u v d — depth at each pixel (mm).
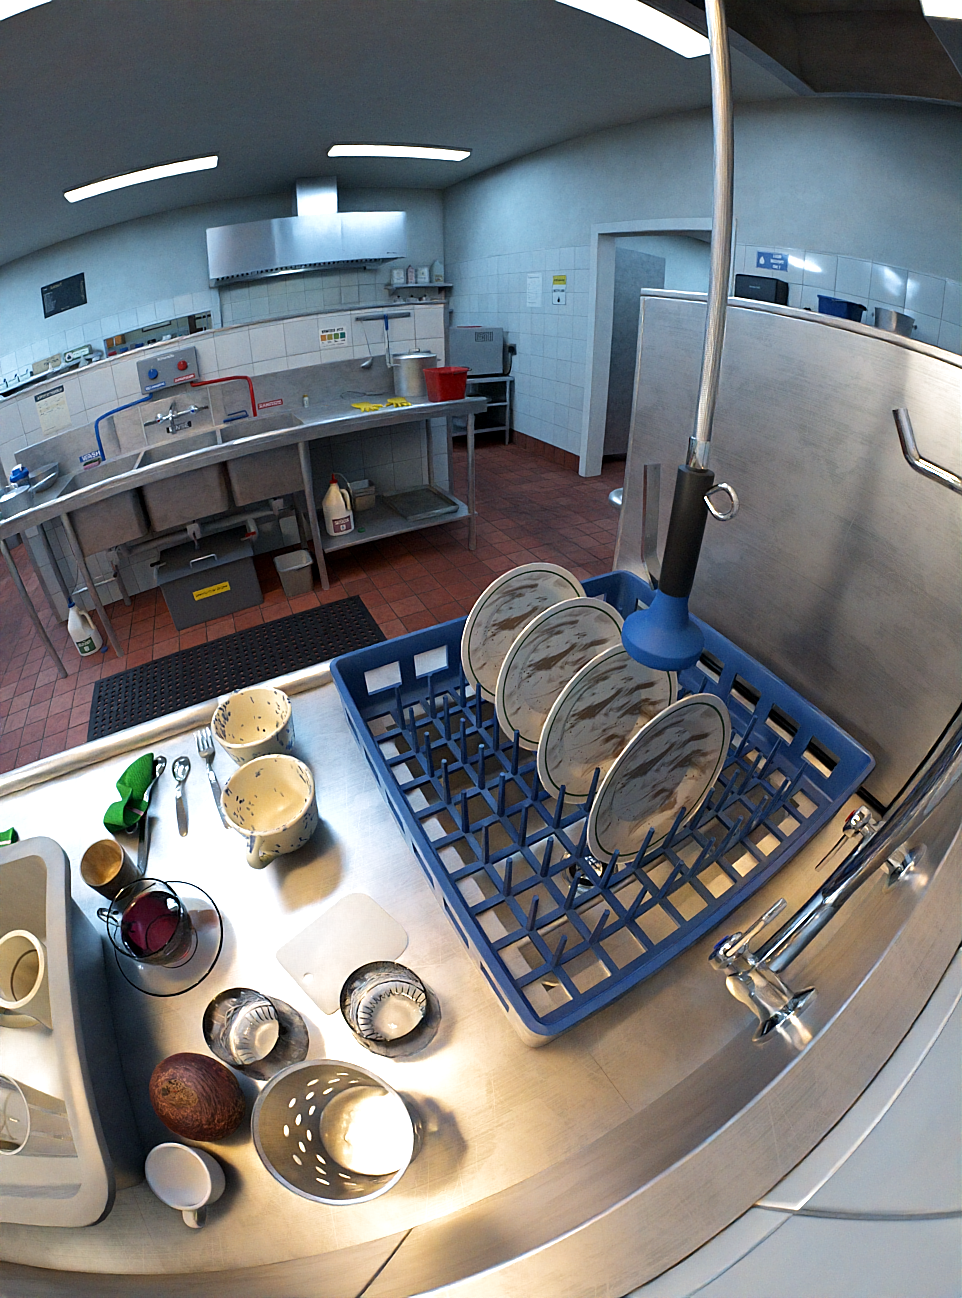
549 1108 317
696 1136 155
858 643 528
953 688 413
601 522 3391
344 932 452
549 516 3458
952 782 210
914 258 1247
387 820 566
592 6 772
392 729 692
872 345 374
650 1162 156
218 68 1029
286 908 471
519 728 598
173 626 2467
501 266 3992
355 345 2628
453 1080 340
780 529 589
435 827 559
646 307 633
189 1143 256
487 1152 285
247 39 857
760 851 505
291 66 1207
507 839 758
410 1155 205
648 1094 318
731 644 656
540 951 436
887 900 310
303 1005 389
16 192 1301
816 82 492
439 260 4766
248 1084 317
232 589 2473
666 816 518
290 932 449
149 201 2631
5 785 532
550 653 594
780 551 601
